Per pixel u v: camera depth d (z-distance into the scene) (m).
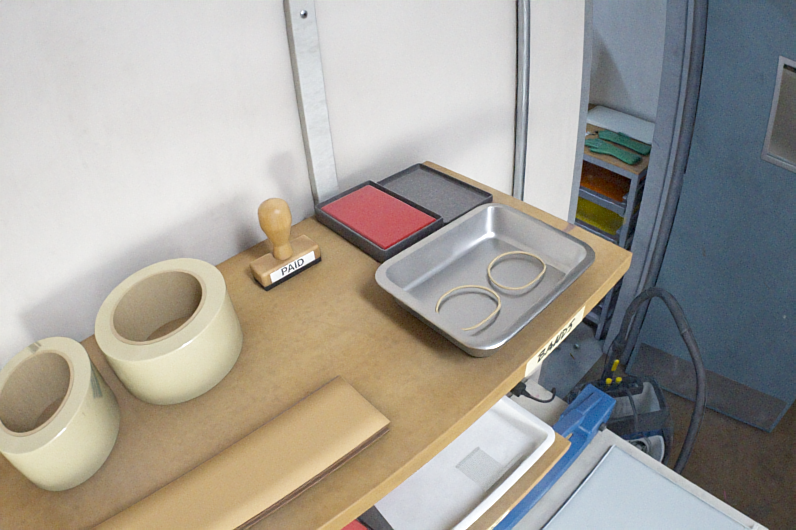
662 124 1.583
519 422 0.612
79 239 0.335
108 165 0.332
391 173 0.561
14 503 0.214
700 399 1.166
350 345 0.344
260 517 0.232
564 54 0.708
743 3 1.071
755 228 1.435
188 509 0.227
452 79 0.563
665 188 1.682
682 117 1.499
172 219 0.395
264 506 0.232
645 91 2.207
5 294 0.295
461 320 0.355
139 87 0.324
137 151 0.346
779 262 1.411
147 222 0.378
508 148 0.703
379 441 0.278
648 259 1.887
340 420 0.280
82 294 0.354
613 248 0.414
